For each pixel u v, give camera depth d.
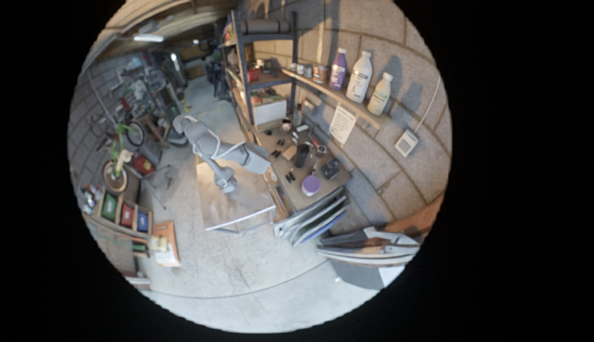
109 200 0.622
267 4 0.737
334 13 0.338
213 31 3.721
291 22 0.640
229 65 1.657
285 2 0.557
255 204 0.592
